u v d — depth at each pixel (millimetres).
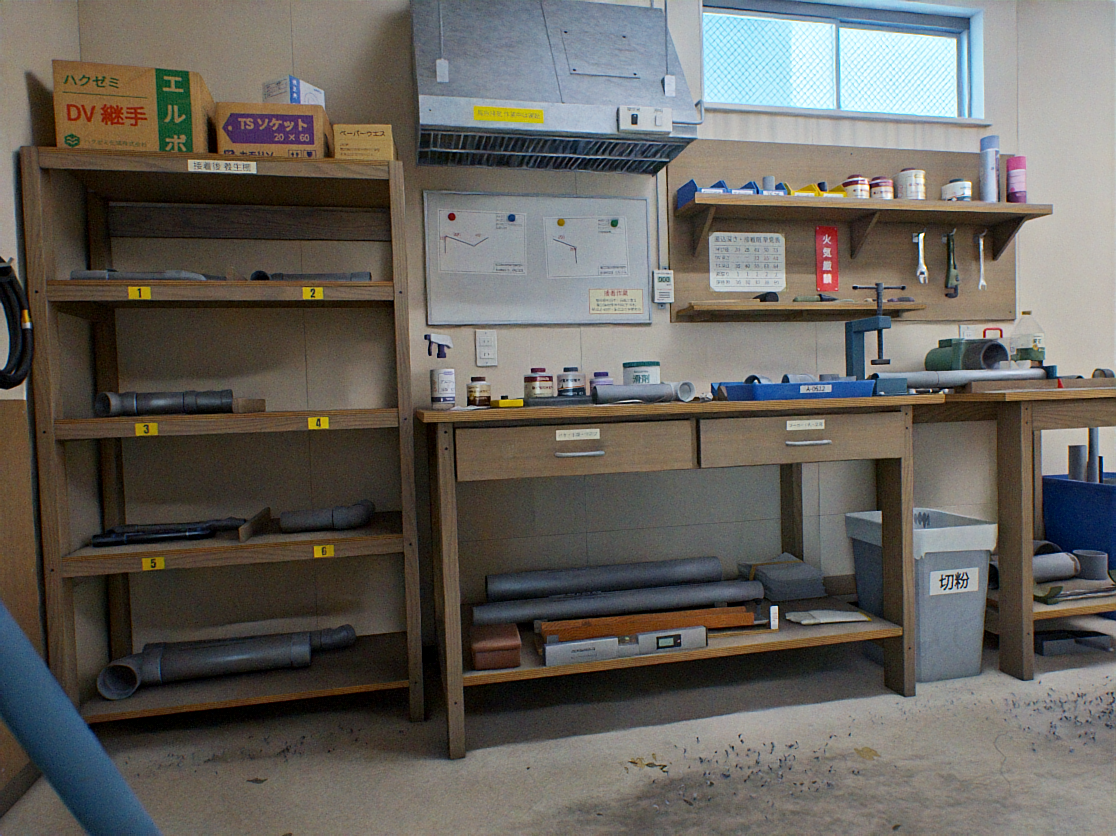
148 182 2010
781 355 2687
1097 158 2973
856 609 2217
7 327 1692
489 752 1801
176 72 1889
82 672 2013
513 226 2446
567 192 2494
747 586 2253
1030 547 2122
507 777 1679
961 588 2144
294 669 2086
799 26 2753
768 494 2692
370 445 2374
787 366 2694
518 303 2458
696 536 2633
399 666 2084
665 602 2186
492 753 1796
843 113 2691
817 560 2744
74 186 2083
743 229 2623
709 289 2599
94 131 1841
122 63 2185
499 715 2011
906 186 2600
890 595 2085
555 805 1557
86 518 2077
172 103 1887
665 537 2607
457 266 2409
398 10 2355
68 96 1824
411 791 1631
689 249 2580
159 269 2223
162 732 1970
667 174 2556
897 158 2752
